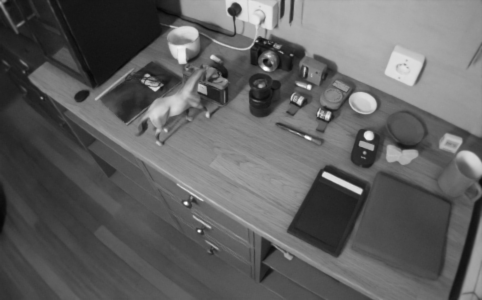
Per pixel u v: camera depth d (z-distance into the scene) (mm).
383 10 721
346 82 925
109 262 1478
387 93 894
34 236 1559
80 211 1646
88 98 941
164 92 920
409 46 747
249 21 965
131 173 1326
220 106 891
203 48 1044
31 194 1715
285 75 951
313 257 639
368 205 681
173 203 1093
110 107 898
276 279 1316
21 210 1654
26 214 1638
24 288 1388
